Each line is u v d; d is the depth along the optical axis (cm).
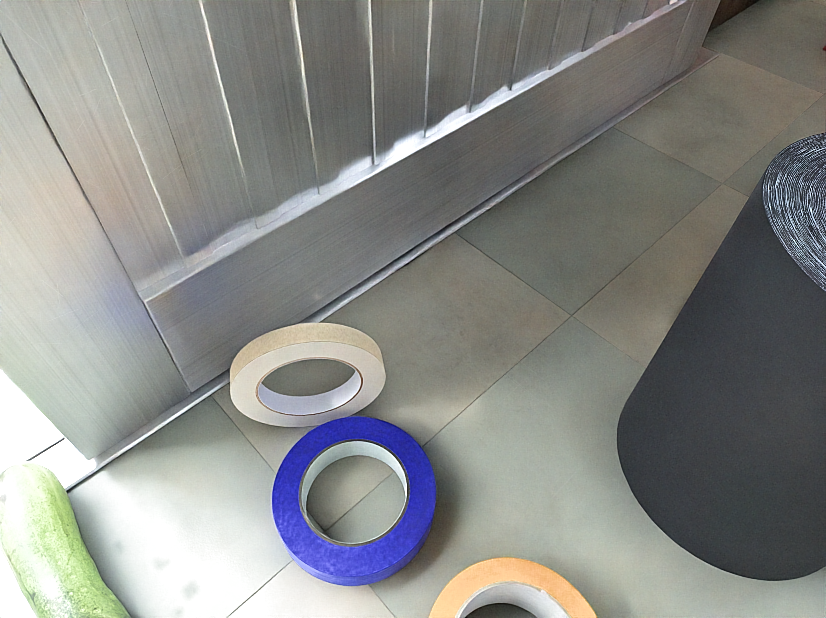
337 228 49.9
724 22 97.7
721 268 32.8
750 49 91.8
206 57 33.8
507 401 50.2
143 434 47.1
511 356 53.2
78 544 39.3
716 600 40.4
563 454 47.1
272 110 39.2
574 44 61.6
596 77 67.3
